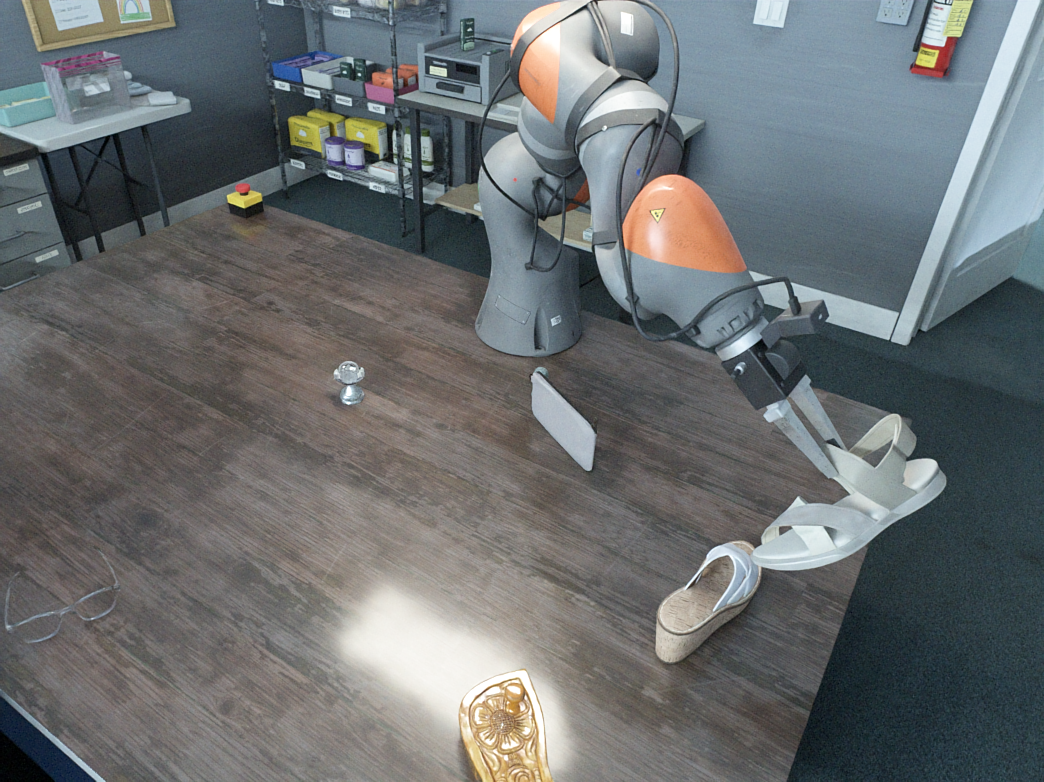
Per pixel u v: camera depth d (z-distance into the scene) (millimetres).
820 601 1161
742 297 905
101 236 3198
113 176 3513
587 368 1643
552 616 1124
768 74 3016
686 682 1043
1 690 1004
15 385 1532
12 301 1792
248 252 2030
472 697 973
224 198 4060
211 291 1858
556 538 1247
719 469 1395
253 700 1002
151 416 1467
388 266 1991
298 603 1128
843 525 924
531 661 1062
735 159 3247
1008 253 3548
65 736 955
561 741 970
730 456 1425
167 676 1026
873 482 938
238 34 3815
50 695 999
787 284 865
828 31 2834
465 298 1869
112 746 947
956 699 1900
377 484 1336
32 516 1250
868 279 3191
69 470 1340
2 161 2602
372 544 1225
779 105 3049
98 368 1587
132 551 1198
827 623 1129
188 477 1335
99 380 1554
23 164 2680
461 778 929
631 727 988
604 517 1289
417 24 3764
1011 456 2663
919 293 3093
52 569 1164
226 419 1466
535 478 1360
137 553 1195
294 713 989
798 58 2931
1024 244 3645
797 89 2986
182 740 956
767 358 927
